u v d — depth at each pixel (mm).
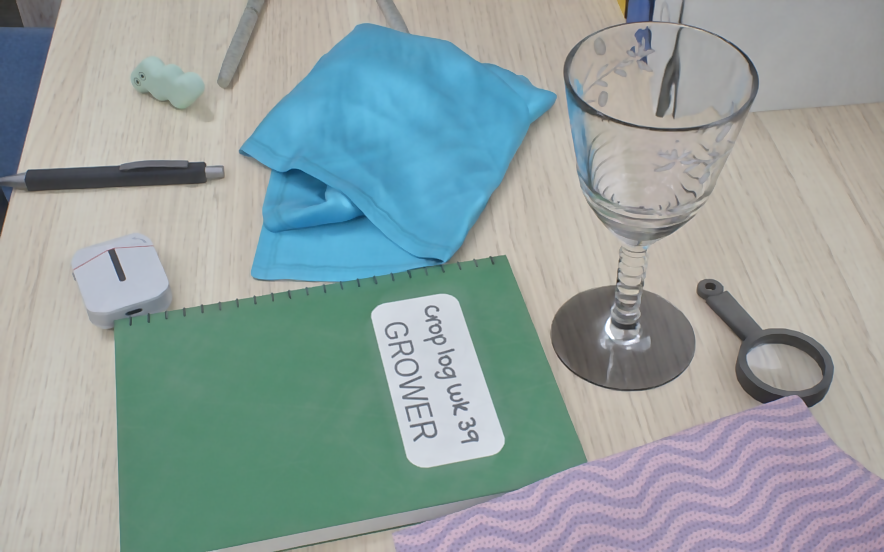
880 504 474
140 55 790
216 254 644
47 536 513
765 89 717
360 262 635
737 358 570
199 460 526
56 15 1581
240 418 543
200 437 536
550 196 674
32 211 674
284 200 667
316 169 672
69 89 763
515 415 542
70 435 553
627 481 507
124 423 543
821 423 550
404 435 534
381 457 525
